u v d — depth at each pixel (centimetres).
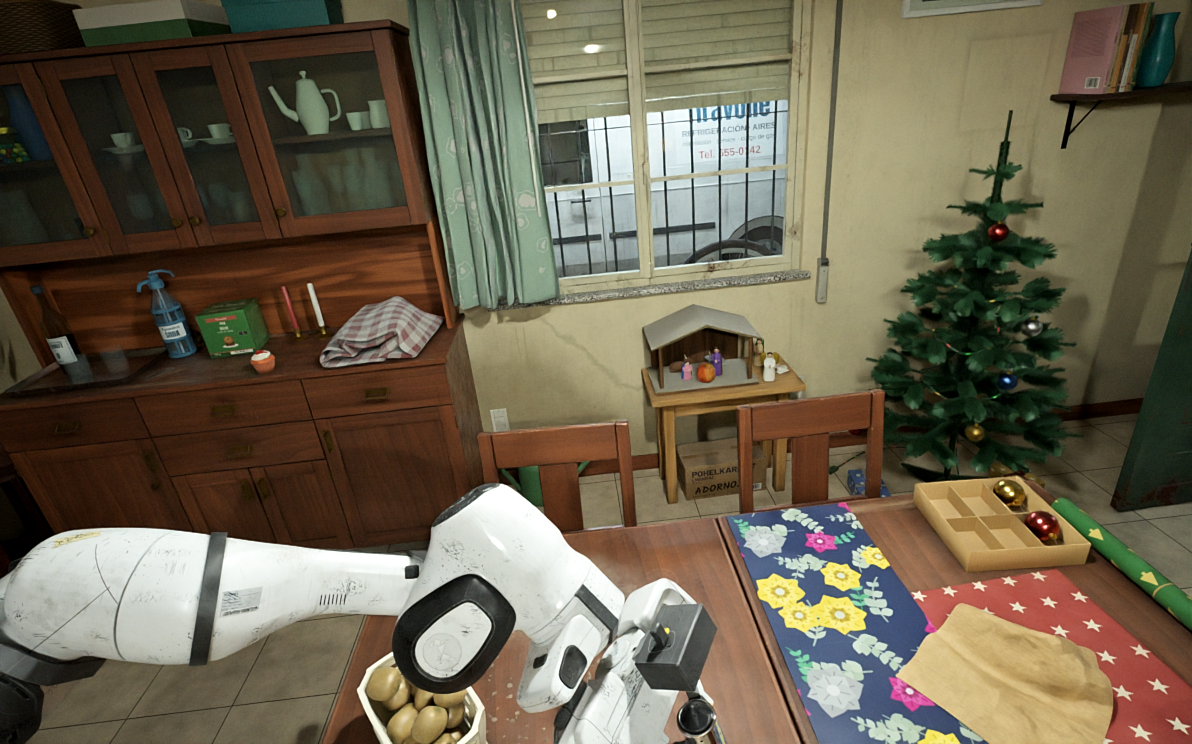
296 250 238.0
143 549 52.0
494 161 221.9
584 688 54.2
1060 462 270.6
